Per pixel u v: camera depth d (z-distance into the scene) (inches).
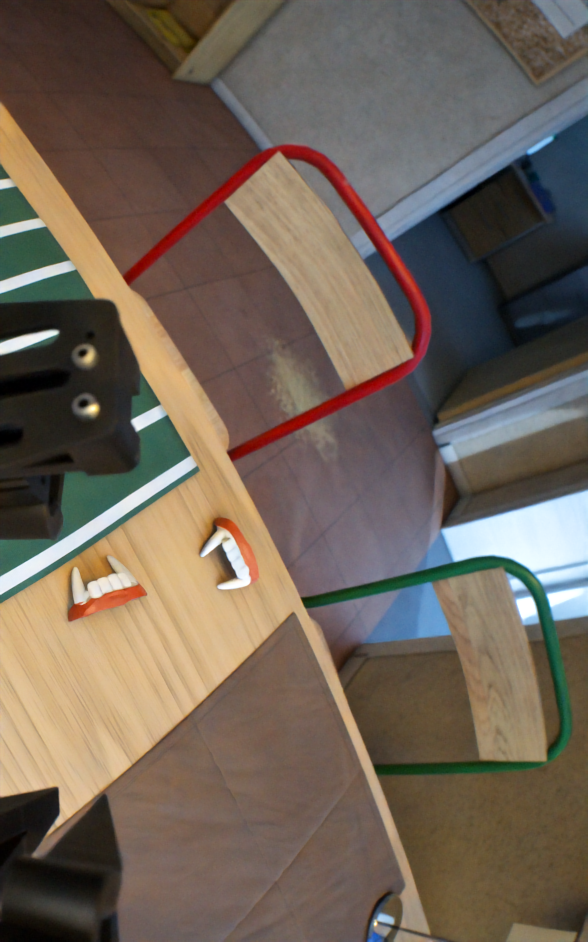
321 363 74.83
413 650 55.39
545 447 70.49
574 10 33.23
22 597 14.69
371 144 71.43
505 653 26.41
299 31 68.68
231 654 17.18
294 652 18.38
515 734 26.26
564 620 41.33
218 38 73.23
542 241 124.51
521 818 27.33
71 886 3.58
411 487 78.69
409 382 87.38
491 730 27.75
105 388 5.28
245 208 28.47
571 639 38.45
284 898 15.94
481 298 127.19
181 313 63.85
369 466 74.10
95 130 67.26
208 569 17.54
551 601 66.35
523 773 30.56
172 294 64.08
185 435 18.47
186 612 16.79
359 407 76.73
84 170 63.77
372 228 23.76
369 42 61.45
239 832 15.78
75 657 14.91
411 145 66.44
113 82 73.12
